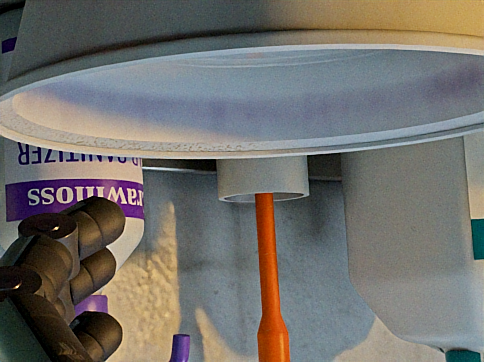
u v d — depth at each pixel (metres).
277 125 0.611
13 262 0.242
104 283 0.284
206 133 0.605
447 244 0.709
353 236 0.786
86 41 0.402
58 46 0.413
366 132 0.600
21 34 0.452
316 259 0.871
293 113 0.610
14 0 0.624
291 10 0.379
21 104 0.498
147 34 0.387
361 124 0.600
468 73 0.551
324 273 0.874
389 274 0.750
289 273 0.852
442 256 0.711
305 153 0.619
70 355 0.210
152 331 0.767
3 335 0.218
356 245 0.782
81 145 0.571
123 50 0.379
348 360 0.875
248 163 0.744
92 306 0.629
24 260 0.242
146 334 0.764
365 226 0.773
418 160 0.731
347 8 0.382
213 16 0.381
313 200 0.879
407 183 0.739
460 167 0.710
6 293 0.230
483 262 0.699
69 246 0.256
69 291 0.274
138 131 0.587
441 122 0.574
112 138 0.576
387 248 0.753
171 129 0.597
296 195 0.787
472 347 0.753
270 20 0.378
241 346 0.813
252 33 0.368
